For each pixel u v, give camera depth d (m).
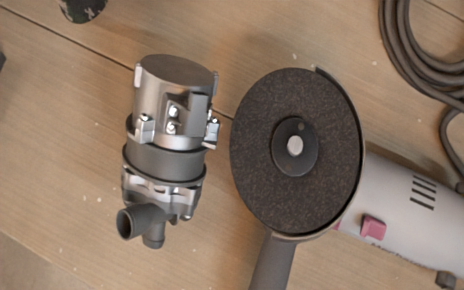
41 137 0.670
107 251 0.643
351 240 0.636
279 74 0.590
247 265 0.635
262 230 0.642
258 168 0.574
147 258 0.640
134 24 0.690
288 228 0.563
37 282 1.545
